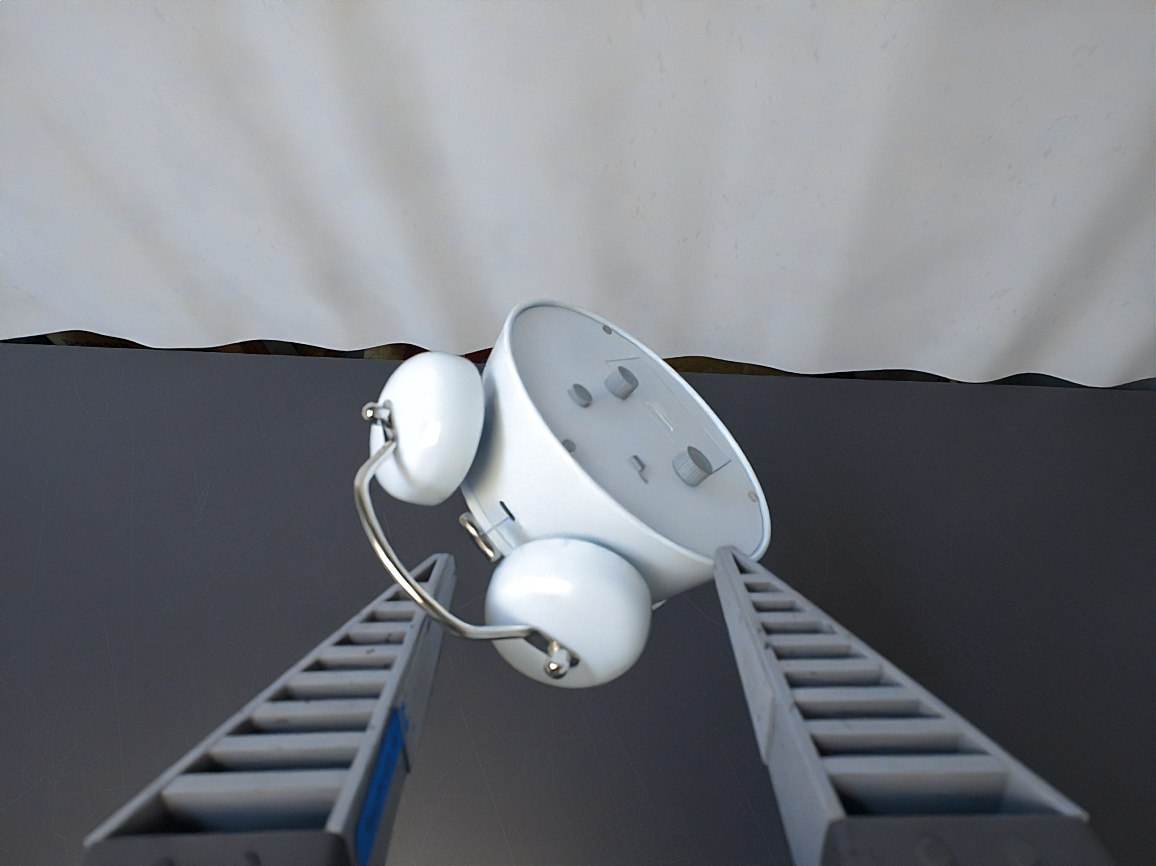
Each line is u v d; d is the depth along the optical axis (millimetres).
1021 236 388
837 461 463
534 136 360
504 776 363
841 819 100
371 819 112
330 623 415
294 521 457
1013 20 297
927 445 467
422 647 145
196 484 478
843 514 440
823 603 407
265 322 535
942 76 316
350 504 462
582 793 356
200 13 331
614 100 344
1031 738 361
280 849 98
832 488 451
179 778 111
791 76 324
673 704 379
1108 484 443
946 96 325
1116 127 327
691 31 314
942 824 99
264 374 533
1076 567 413
